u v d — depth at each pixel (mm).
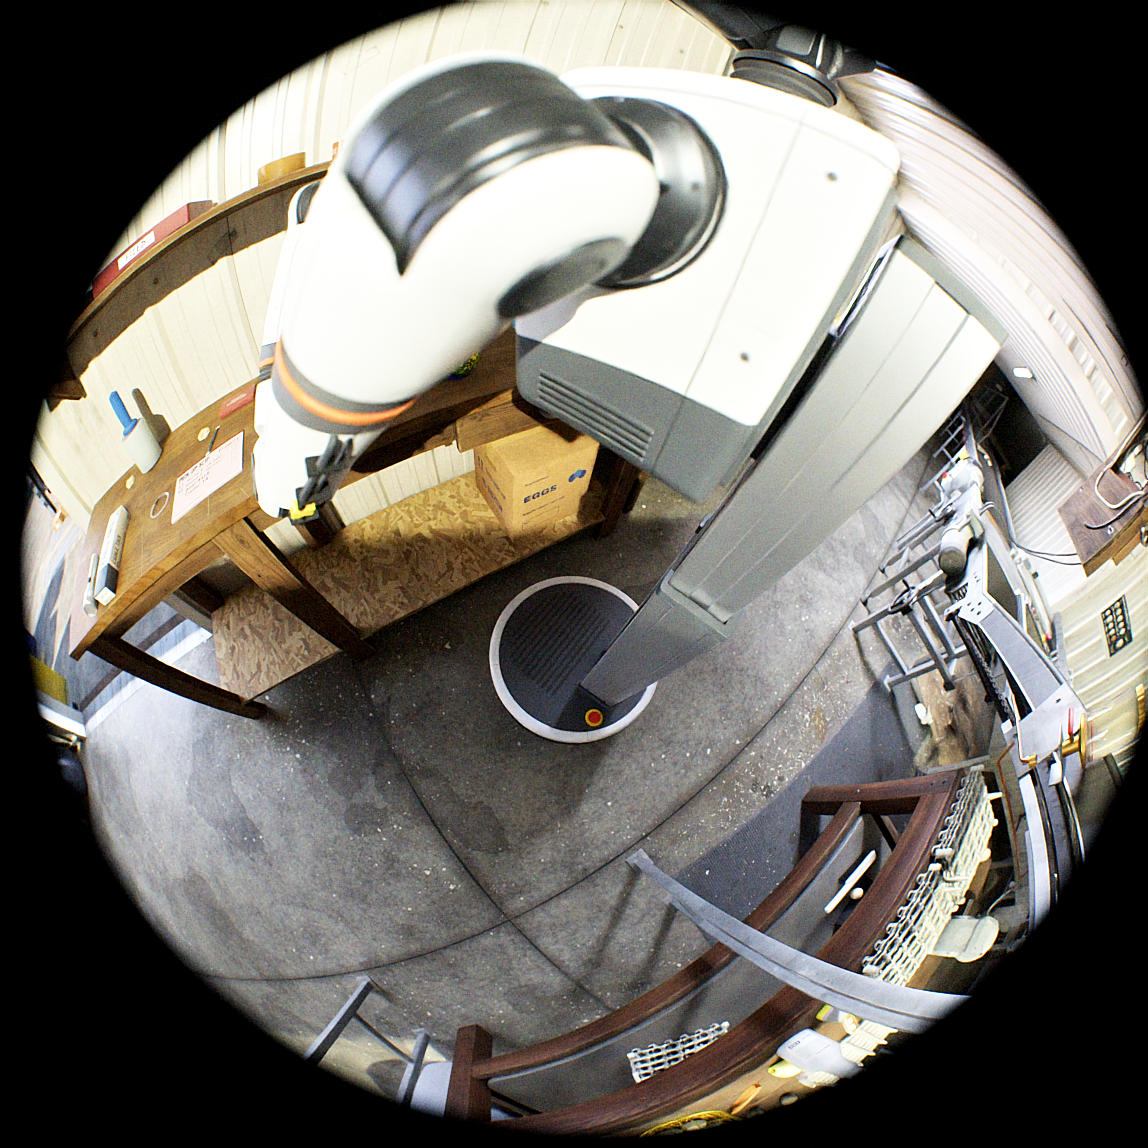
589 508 1428
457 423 636
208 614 897
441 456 1284
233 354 459
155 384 299
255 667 833
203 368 407
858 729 1329
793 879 715
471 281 71
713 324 143
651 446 224
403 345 93
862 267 97
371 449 526
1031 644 327
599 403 221
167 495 343
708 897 890
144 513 310
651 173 59
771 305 120
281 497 215
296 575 638
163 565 305
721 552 355
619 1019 406
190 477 375
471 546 1245
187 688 511
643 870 858
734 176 80
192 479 375
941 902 276
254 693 790
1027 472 2558
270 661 863
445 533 1250
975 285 993
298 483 195
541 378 233
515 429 748
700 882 924
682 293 140
